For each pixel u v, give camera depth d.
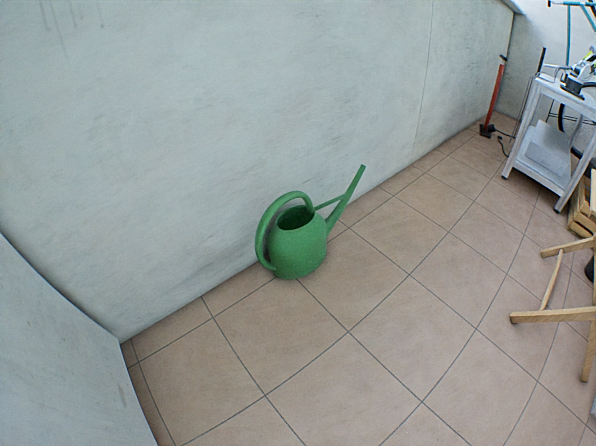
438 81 1.048
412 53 0.820
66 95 0.308
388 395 0.564
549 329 0.581
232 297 0.820
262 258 0.760
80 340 0.429
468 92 1.364
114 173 0.453
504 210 1.009
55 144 0.337
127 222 0.529
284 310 0.778
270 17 0.466
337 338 0.700
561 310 0.469
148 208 0.550
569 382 0.429
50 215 0.387
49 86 0.276
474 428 0.446
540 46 1.266
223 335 0.724
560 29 1.015
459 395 0.524
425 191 1.136
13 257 0.312
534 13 1.125
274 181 0.766
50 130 0.317
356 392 0.582
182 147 0.528
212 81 0.485
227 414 0.554
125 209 0.510
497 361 0.564
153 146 0.482
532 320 0.559
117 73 0.353
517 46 1.451
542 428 0.370
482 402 0.491
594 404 0.328
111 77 0.349
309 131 0.741
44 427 0.176
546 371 0.488
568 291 0.655
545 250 0.769
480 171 1.240
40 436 0.157
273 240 0.766
